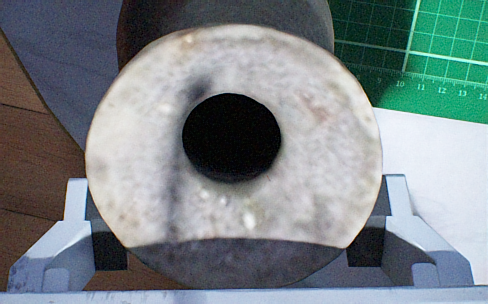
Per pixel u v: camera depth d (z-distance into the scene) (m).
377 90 0.602
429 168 0.621
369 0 0.585
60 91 0.604
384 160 0.619
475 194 0.626
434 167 0.620
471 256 0.639
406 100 0.604
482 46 0.594
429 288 0.277
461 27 0.590
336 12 0.587
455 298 0.274
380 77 0.599
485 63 0.597
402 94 0.603
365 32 0.591
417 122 0.611
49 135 1.420
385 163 0.619
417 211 0.629
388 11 0.587
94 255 0.313
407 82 0.600
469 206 0.629
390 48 0.594
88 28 0.592
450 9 0.587
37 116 1.411
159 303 0.273
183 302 0.273
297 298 0.274
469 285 0.279
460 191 0.625
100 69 0.600
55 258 0.295
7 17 0.590
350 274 0.643
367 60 0.596
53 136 1.420
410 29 0.590
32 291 0.285
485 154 0.618
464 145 0.616
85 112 0.608
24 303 0.272
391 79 0.600
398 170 0.621
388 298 0.274
